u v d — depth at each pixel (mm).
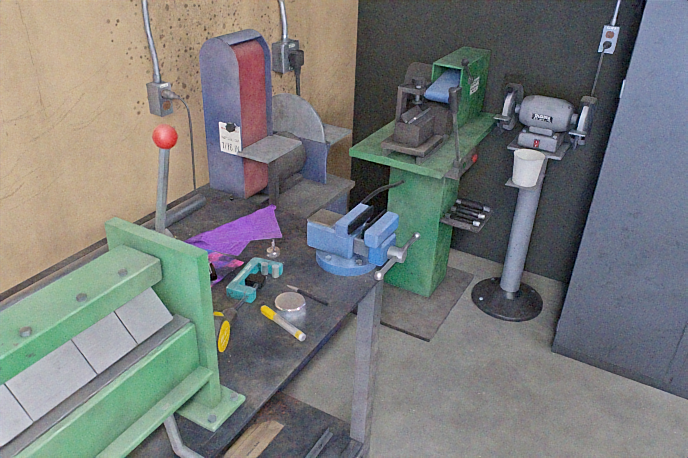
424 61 2933
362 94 3184
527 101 2429
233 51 1791
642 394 2397
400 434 2178
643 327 2320
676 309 2226
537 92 2725
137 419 907
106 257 941
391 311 2777
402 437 2166
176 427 949
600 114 2630
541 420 2260
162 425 1040
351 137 3333
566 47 2584
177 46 2006
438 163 2257
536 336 2688
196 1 2025
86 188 1840
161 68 1971
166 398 946
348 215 1445
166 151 889
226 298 1363
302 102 2210
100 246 1536
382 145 2282
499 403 2327
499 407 2309
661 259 2176
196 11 2038
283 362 1188
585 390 2405
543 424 2243
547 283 3057
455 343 2627
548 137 2421
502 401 2337
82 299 839
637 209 2144
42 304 832
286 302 1326
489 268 3160
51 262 1802
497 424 2235
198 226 1643
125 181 1970
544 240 3015
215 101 1904
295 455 1816
